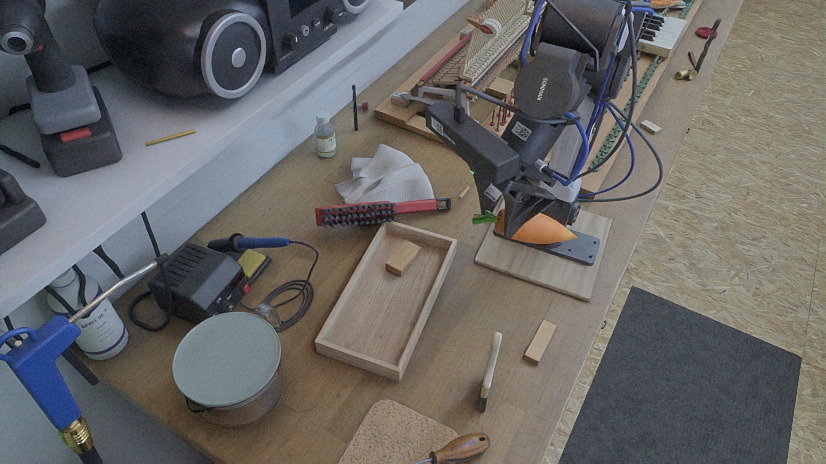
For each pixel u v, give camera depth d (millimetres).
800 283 2230
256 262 1055
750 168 2695
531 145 633
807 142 2838
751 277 2245
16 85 734
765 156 2757
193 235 1133
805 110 3025
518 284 1064
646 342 2028
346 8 863
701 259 2304
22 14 485
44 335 541
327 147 1276
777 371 1959
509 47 1405
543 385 925
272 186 1233
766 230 2421
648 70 1520
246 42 706
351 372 934
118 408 1149
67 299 834
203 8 671
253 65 735
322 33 831
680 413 1848
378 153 1237
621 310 2126
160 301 981
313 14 796
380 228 1107
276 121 1231
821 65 3338
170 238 1088
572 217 1013
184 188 1069
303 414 884
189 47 661
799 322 2105
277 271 1074
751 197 2559
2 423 919
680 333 2057
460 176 1266
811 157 2759
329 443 854
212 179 1126
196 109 745
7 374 891
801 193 2583
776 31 3606
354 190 1207
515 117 642
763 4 3859
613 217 1188
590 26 586
